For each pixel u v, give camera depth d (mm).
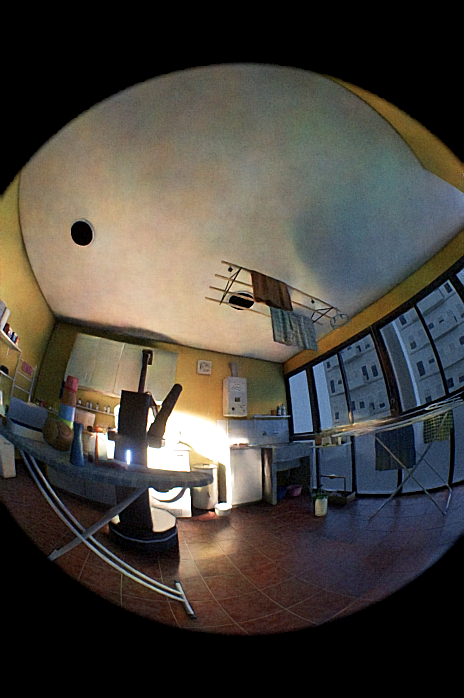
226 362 3124
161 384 2182
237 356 3275
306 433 2689
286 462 2339
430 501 499
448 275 914
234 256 1462
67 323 2018
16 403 256
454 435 684
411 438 917
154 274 1558
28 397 1147
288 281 1737
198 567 511
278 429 2981
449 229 639
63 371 1756
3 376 617
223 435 2542
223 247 1371
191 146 569
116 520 637
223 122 421
